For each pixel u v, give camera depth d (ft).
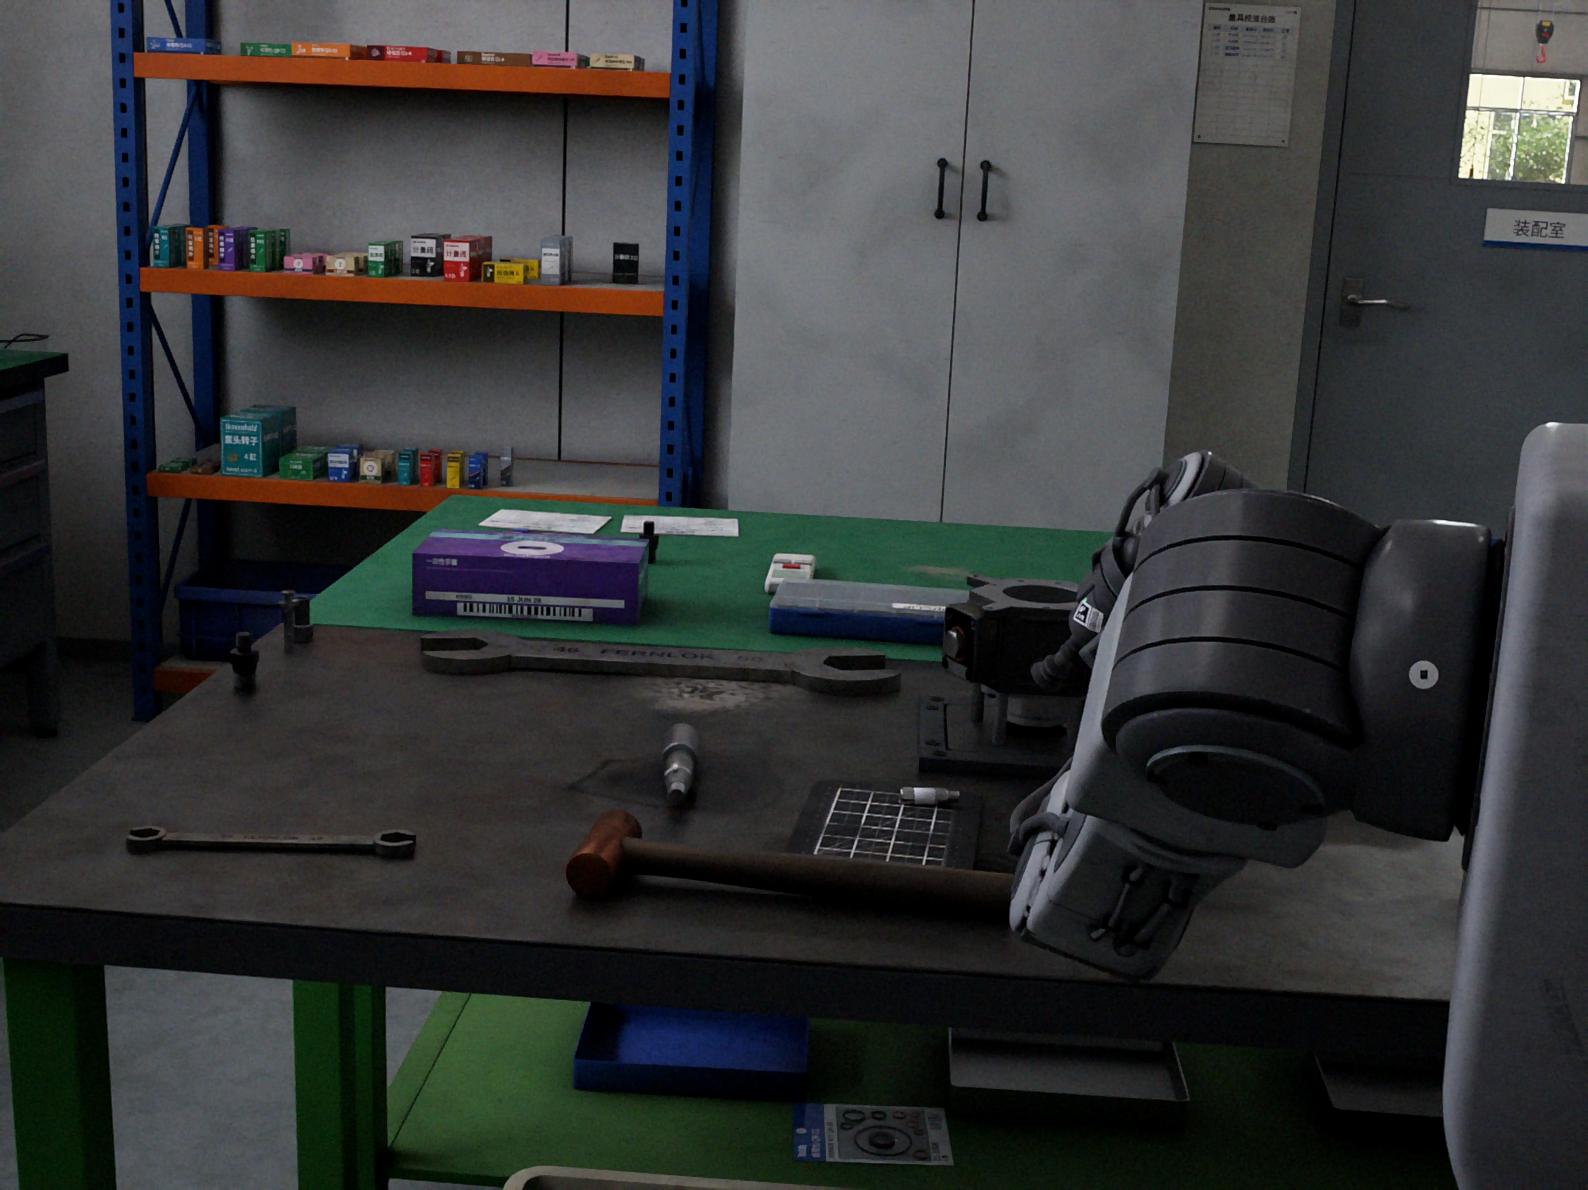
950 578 7.149
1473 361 13.783
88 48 13.875
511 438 14.367
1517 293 13.649
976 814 4.588
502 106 13.791
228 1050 8.782
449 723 5.136
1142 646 2.121
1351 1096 7.516
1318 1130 7.243
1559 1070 1.784
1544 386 13.792
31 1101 4.096
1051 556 7.623
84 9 13.810
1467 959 1.809
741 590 6.805
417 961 3.814
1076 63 12.047
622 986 3.799
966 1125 7.174
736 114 13.701
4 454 12.066
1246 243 13.687
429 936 3.799
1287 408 13.947
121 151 12.558
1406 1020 3.711
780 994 3.781
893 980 3.758
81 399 14.506
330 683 5.449
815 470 12.772
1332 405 13.924
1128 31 11.980
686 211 12.421
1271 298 13.767
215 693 5.301
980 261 12.378
